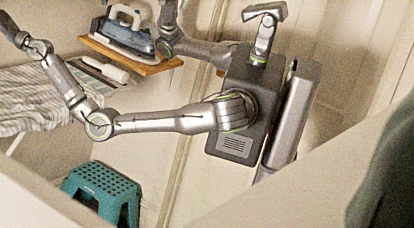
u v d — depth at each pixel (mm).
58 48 3330
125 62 3277
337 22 3080
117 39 3354
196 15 3348
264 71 2603
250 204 733
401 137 474
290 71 2586
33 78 3005
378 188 482
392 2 2932
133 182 3787
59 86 2565
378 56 3014
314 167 833
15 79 2960
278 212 733
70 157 3770
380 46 2999
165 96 3549
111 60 3682
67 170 3799
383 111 1026
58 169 3733
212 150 2596
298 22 3174
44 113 2775
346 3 3040
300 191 779
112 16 3378
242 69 2570
